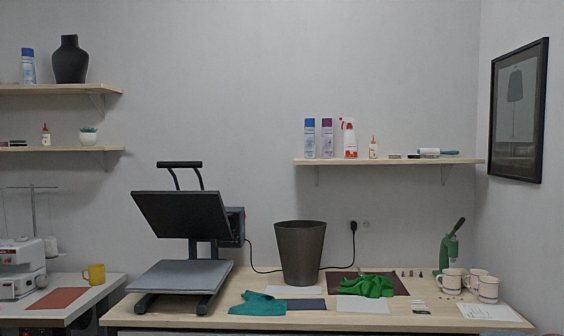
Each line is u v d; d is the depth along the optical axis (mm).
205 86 2074
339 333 1483
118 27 2075
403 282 1867
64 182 2168
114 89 2011
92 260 2198
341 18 2001
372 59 2009
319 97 2043
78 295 1840
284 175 2090
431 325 1432
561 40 1339
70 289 1916
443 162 1817
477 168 2002
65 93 2097
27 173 2177
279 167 2087
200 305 1526
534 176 1459
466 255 2067
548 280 1414
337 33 2009
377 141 2044
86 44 2093
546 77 1416
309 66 2032
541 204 1452
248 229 2127
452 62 1986
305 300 1667
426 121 2020
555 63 1370
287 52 2033
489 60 1863
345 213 2087
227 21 2037
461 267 2075
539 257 1467
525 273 1562
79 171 2158
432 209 2057
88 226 2182
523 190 1573
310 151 1951
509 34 1678
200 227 1782
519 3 1601
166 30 2061
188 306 1619
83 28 2087
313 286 1830
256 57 2044
